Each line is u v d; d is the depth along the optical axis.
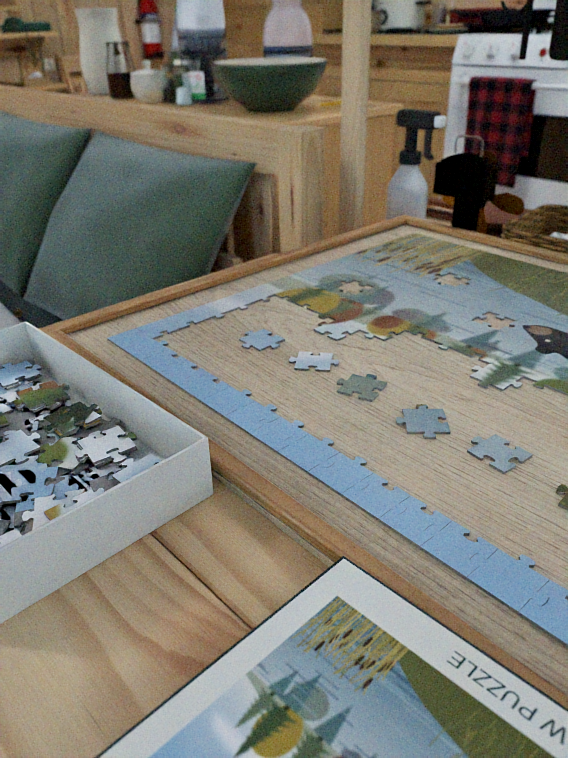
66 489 0.421
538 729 0.247
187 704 0.259
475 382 0.537
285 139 1.025
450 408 0.503
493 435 0.466
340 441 0.468
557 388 0.522
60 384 0.559
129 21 3.725
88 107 1.479
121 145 1.287
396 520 0.391
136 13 3.736
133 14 3.726
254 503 0.413
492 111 2.428
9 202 1.481
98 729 0.290
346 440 0.469
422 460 0.446
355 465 0.439
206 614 0.344
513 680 0.265
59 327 0.632
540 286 0.713
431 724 0.249
